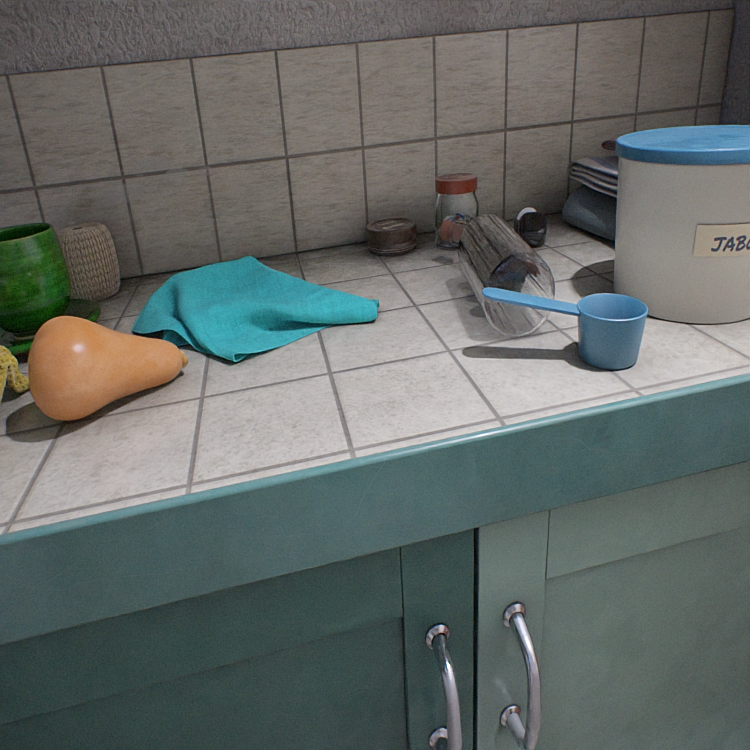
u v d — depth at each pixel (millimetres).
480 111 800
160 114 716
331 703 459
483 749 505
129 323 622
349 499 371
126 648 390
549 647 493
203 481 363
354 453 375
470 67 778
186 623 394
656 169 476
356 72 749
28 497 364
